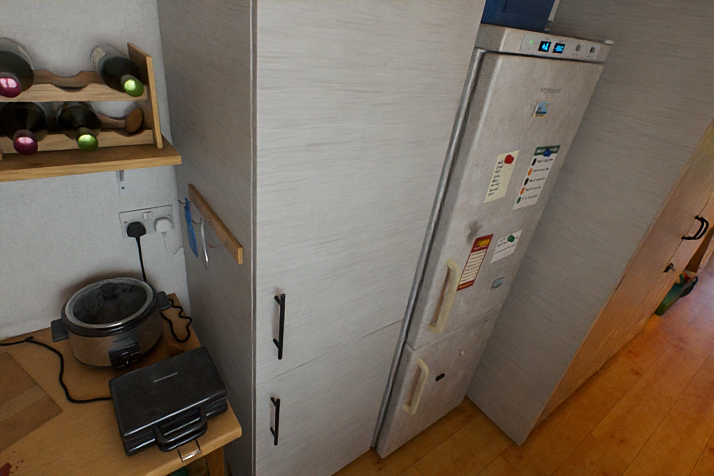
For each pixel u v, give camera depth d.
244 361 0.970
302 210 0.762
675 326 2.833
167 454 0.892
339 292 0.959
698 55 1.061
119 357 1.027
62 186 1.010
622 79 1.211
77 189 1.034
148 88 0.846
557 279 1.517
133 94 0.734
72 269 1.123
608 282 1.369
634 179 1.241
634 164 1.232
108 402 0.982
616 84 1.226
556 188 1.446
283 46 0.586
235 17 0.597
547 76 1.009
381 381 1.340
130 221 1.148
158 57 1.000
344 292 0.971
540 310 1.604
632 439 1.959
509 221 1.287
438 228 1.121
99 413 0.954
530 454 1.816
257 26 0.551
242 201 0.742
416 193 0.952
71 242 1.087
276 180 0.693
